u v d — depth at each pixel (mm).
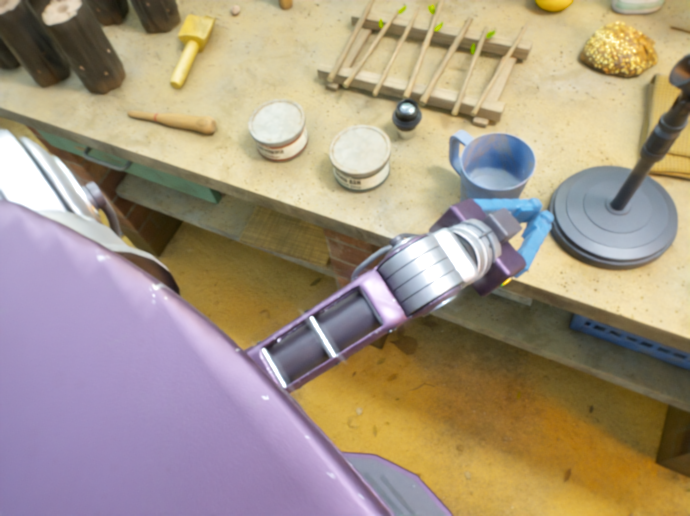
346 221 825
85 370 133
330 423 1484
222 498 113
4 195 235
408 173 845
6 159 240
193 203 1451
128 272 145
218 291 1736
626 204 704
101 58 984
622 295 702
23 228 158
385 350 1553
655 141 593
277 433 118
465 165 751
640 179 654
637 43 842
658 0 892
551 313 1152
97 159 1127
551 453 1356
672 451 1239
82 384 131
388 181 844
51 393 131
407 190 831
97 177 1447
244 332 1653
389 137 885
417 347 1542
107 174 1477
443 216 569
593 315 725
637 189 676
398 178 844
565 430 1376
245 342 1637
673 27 891
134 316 137
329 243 1081
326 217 840
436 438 1418
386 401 1485
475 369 1484
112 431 124
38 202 238
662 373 1061
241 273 1752
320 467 113
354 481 112
